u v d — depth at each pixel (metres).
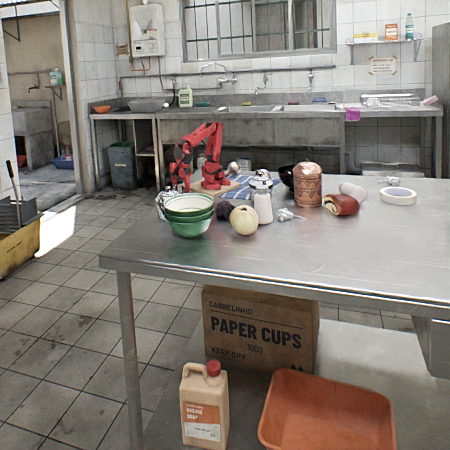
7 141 2.991
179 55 4.224
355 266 0.857
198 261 0.921
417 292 0.750
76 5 3.846
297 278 0.824
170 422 1.163
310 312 1.247
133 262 0.955
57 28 5.286
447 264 0.841
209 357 1.412
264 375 1.316
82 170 3.997
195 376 1.103
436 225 1.031
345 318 1.861
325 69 3.713
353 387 1.122
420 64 3.429
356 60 3.608
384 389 1.231
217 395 1.045
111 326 1.910
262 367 1.336
